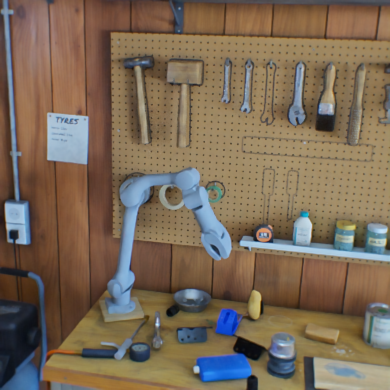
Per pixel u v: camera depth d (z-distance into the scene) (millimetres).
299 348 1854
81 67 2045
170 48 1933
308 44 1836
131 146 2063
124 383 1644
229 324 1904
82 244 2251
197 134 1999
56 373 1686
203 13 1903
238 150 1984
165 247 2179
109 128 2089
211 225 1856
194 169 1843
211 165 2020
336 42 1817
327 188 1956
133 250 2212
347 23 1819
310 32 1850
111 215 2188
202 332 1884
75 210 2215
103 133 2100
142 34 1939
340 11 1813
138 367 1714
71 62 2048
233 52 1893
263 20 1869
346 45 1813
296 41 1841
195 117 1983
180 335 1869
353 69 1829
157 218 2122
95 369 1696
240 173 2006
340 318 2069
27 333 2088
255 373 1704
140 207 2124
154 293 2221
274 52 1865
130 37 1951
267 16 1863
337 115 1880
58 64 2060
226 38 1885
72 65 2050
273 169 1977
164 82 1970
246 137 1965
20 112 2146
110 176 2143
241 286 2159
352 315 2098
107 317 1980
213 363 1687
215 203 2057
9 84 2101
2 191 2259
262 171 1987
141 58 1963
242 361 1704
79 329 1926
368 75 1825
